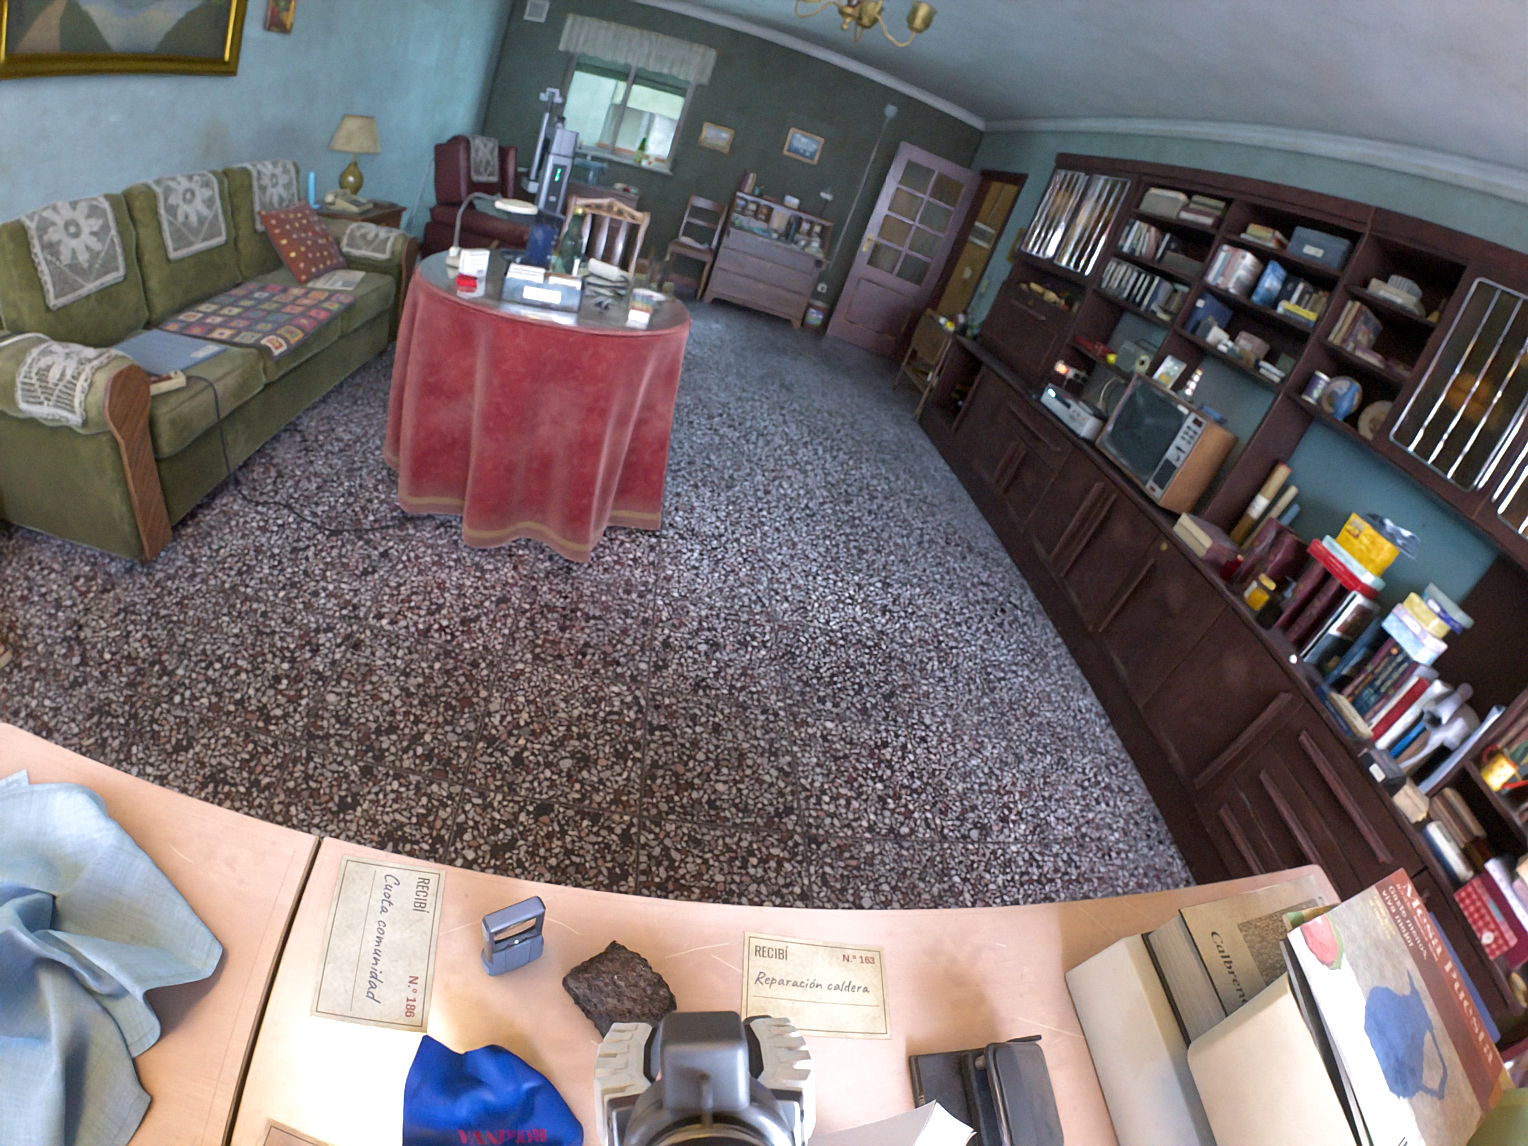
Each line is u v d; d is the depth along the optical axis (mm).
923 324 4567
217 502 1563
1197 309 2267
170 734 996
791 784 1537
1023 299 3576
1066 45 2380
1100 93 2806
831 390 4396
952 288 5961
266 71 1796
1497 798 862
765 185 5263
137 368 1011
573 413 1675
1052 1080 409
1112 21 1882
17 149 835
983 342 4058
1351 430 1493
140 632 1129
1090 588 2455
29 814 278
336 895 370
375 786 1140
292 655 1293
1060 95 3198
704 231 5493
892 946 492
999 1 2220
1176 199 2388
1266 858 1380
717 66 4555
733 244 5176
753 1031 211
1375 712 1303
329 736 1180
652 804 1362
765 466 2982
